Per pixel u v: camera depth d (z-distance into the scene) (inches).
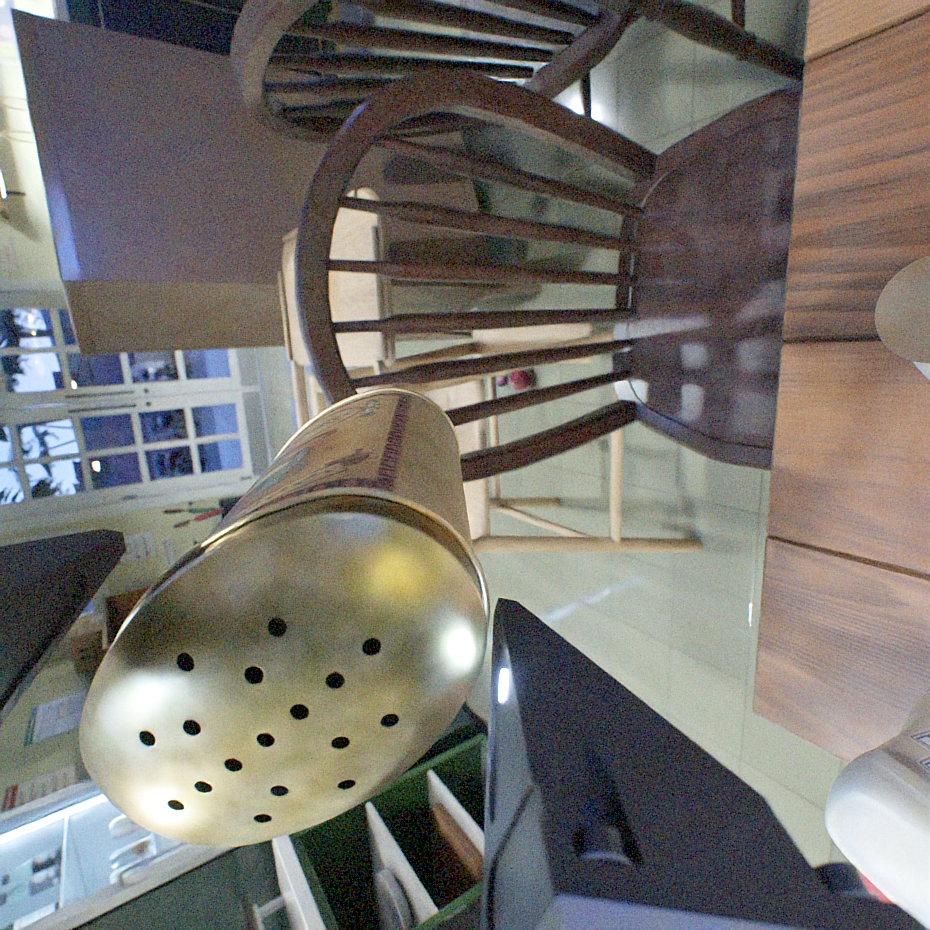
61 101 40.75
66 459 154.41
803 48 37.52
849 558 13.21
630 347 31.70
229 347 58.70
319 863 69.18
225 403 175.06
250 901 64.69
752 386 26.35
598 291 55.85
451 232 57.41
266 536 3.51
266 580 3.43
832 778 43.88
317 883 60.81
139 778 3.77
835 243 12.38
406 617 3.53
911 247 11.26
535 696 3.25
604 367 56.79
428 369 26.74
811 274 12.88
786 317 13.50
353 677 3.53
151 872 64.34
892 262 11.57
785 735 46.64
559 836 2.30
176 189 43.92
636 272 30.81
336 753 3.71
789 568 14.43
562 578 67.84
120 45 43.56
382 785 4.14
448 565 3.63
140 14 71.48
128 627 3.68
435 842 74.61
